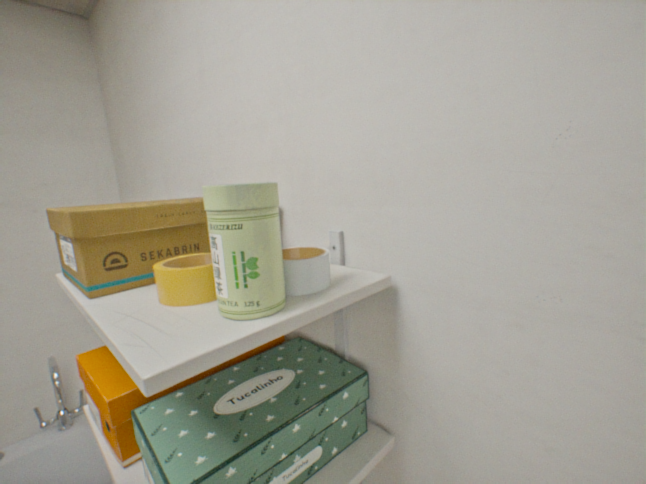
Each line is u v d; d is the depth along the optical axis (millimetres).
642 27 287
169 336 335
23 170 1326
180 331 345
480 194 402
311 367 568
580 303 350
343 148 543
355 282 475
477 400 451
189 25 830
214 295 429
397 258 504
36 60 1325
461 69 394
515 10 348
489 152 388
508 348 410
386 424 580
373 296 551
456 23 390
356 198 542
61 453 1385
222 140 813
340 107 534
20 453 1313
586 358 355
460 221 425
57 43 1364
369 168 513
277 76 629
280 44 608
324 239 613
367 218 532
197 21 800
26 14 1295
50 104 1364
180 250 547
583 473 376
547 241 362
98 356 623
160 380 273
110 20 1230
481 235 410
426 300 481
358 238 553
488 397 439
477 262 419
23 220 1339
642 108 295
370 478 634
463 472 486
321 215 608
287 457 446
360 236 549
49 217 564
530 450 413
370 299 557
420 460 540
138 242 501
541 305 376
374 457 515
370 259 542
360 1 476
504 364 417
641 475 340
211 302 426
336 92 534
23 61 1300
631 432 340
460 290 441
